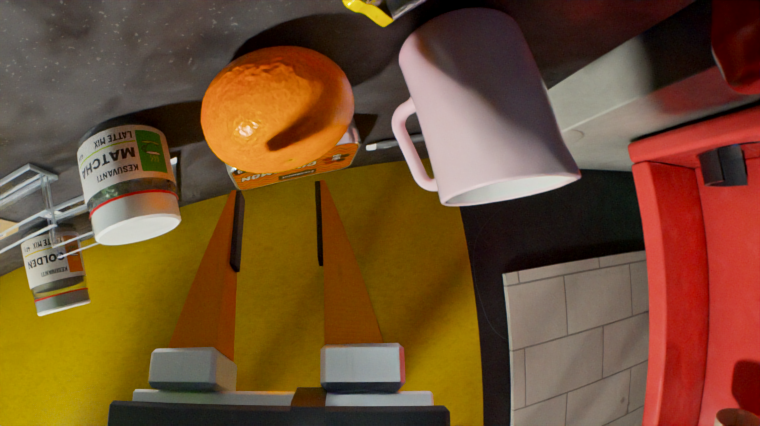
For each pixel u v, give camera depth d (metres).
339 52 0.120
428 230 0.320
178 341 0.103
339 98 0.106
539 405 0.344
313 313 0.345
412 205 0.315
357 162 0.293
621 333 0.316
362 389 0.086
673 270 0.166
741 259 0.110
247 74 0.099
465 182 0.115
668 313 0.174
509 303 0.322
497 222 0.311
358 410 0.078
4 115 0.102
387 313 0.341
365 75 0.142
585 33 0.074
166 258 0.340
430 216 0.316
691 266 0.161
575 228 0.302
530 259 0.317
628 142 0.168
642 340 0.315
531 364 0.335
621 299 0.307
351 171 0.312
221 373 0.101
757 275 0.095
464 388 0.353
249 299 0.345
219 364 0.099
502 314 0.333
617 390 0.333
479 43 0.085
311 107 0.104
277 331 0.351
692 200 0.146
